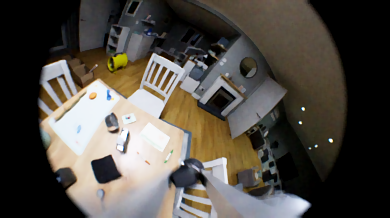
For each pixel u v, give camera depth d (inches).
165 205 5.91
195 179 2.26
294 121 71.29
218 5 30.83
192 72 81.32
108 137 8.69
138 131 14.09
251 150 91.94
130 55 67.56
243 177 41.14
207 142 62.18
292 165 46.25
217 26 79.32
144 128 15.39
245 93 81.27
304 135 41.34
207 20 75.13
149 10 40.62
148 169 10.10
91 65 30.10
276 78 66.89
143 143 13.16
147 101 34.30
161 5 45.23
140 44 62.71
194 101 91.28
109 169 4.87
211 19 65.85
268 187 24.22
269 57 51.26
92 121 7.30
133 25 43.14
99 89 11.43
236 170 53.46
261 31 29.75
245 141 98.53
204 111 89.33
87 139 4.96
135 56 69.90
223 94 86.54
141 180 7.74
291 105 63.08
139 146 12.21
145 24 56.81
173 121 58.45
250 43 52.58
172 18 92.17
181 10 69.56
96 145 5.95
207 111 91.78
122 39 46.37
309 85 16.30
